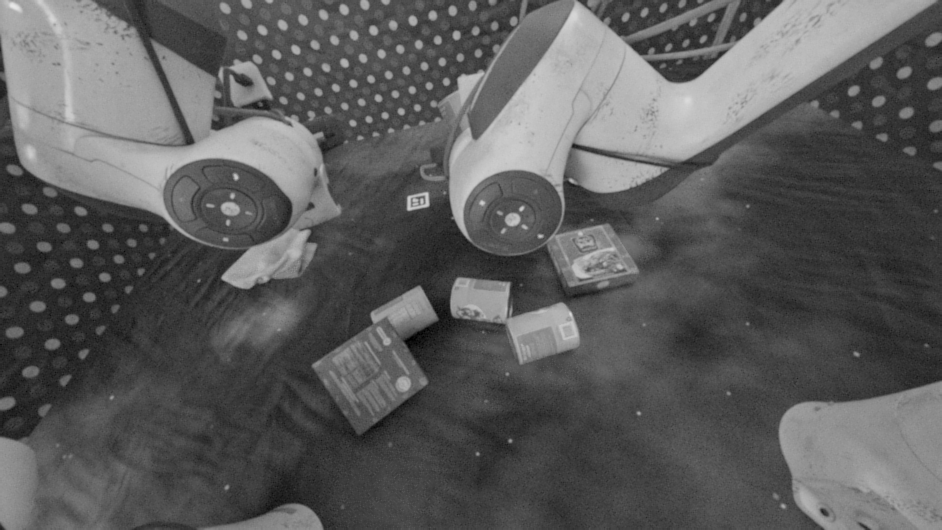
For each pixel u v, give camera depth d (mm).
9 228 611
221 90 927
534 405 470
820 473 342
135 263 819
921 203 577
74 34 169
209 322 683
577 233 621
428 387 514
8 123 205
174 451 517
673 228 634
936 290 479
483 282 543
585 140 214
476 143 232
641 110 204
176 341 664
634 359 488
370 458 462
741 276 545
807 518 351
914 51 617
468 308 528
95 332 707
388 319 523
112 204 219
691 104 209
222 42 221
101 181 199
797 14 158
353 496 436
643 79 202
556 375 492
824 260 538
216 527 325
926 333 445
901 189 603
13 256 608
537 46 187
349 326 615
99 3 166
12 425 563
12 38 168
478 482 422
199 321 689
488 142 209
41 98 179
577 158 228
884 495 292
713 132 198
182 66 203
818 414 371
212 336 657
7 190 620
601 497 391
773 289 521
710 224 625
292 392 548
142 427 553
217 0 775
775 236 584
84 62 175
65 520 478
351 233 792
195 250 856
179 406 567
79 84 179
